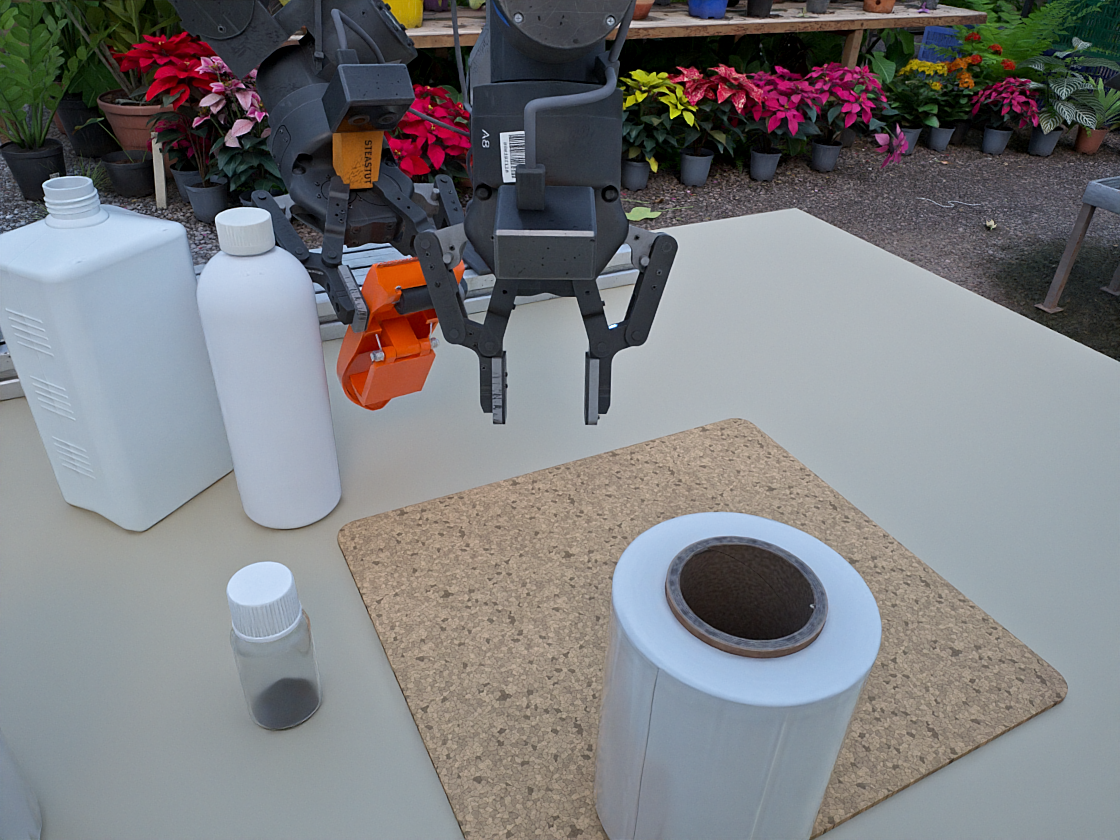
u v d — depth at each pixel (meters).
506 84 0.381
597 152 0.394
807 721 0.285
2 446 0.600
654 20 3.320
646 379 0.720
